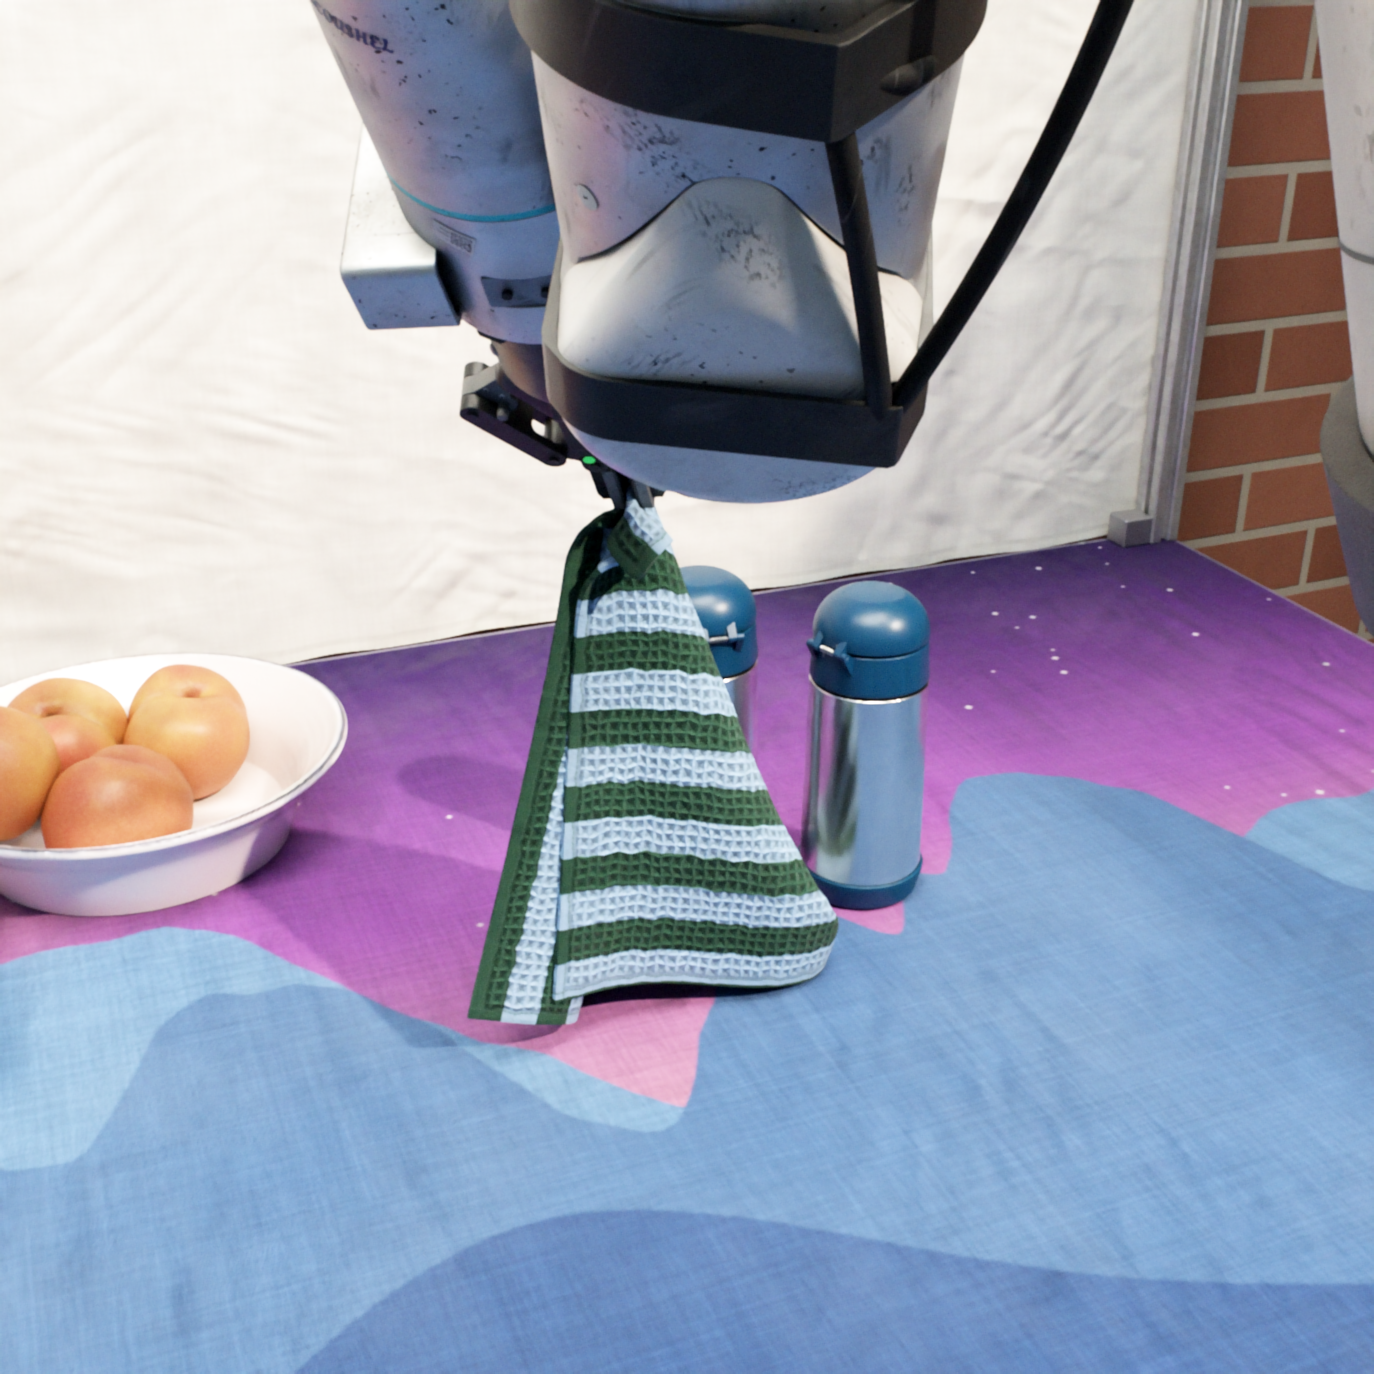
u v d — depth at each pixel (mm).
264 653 1303
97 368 1174
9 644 1231
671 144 365
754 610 968
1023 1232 759
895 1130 821
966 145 1360
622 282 405
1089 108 1384
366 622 1328
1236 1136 818
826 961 940
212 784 1086
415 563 1323
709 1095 845
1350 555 162
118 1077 857
